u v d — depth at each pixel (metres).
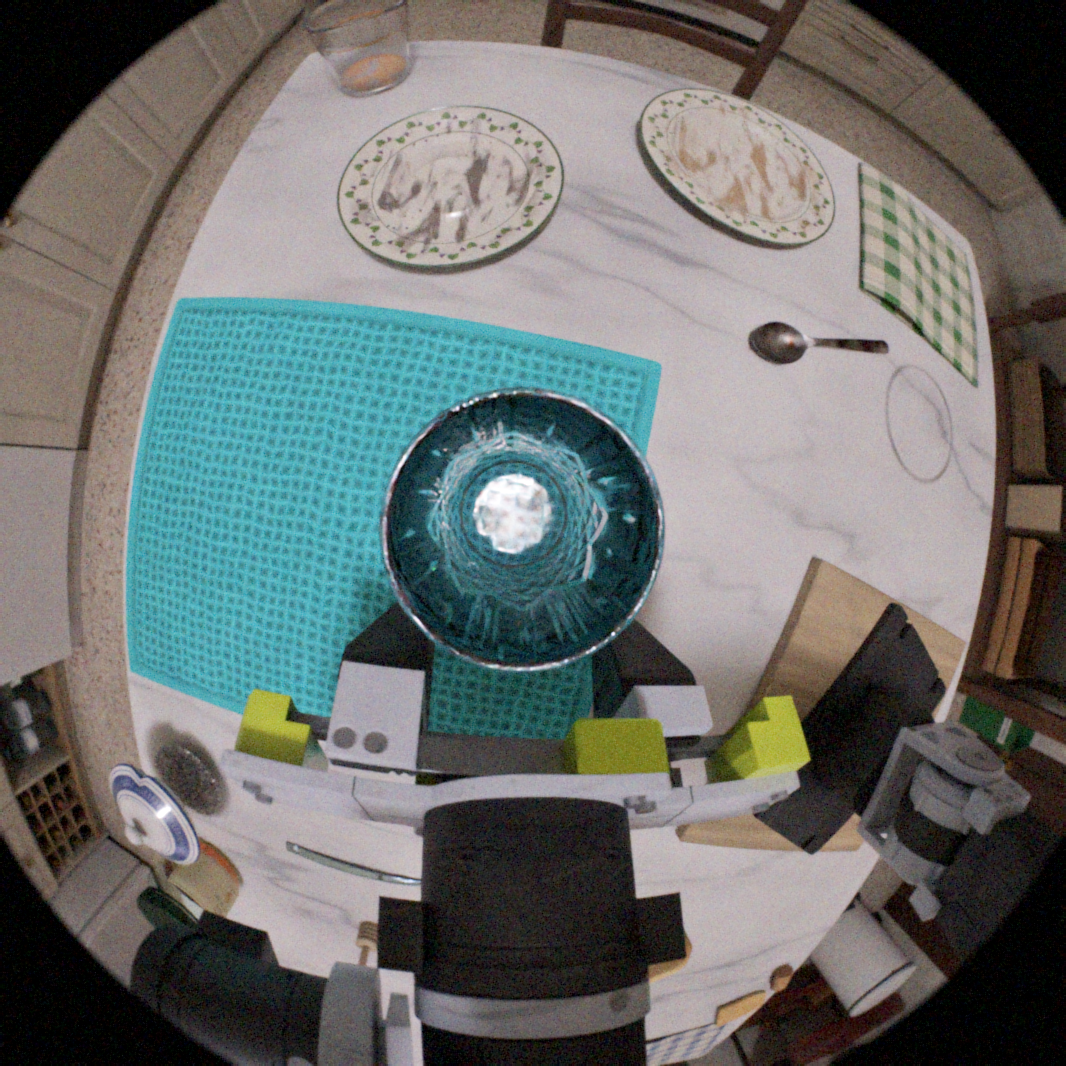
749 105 0.250
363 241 0.243
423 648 0.144
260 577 0.266
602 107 0.260
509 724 0.280
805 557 0.288
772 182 0.265
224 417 0.258
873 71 0.730
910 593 0.297
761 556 0.286
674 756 0.135
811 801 0.278
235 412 0.259
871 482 0.289
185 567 0.262
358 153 0.236
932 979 0.596
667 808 0.112
